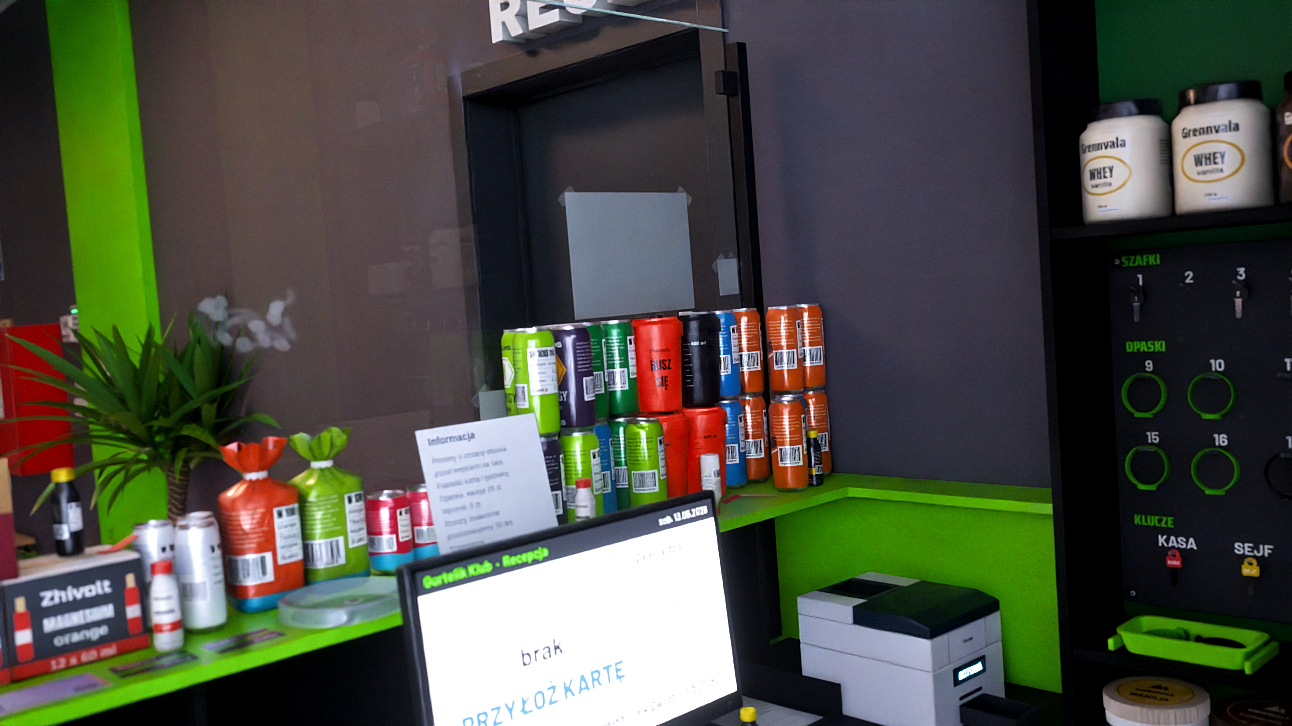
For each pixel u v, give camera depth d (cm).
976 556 202.9
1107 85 180.9
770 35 229.3
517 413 178.2
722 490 210.8
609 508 194.4
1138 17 176.5
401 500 166.9
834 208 222.2
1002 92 195.1
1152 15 175.0
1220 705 167.4
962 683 181.6
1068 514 173.9
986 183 198.9
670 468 201.9
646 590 161.4
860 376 221.6
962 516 204.2
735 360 216.5
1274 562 168.5
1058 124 172.5
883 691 183.4
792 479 208.5
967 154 200.9
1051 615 193.8
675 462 202.1
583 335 180.6
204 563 141.0
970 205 201.4
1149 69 176.1
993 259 199.3
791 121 227.6
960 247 203.6
